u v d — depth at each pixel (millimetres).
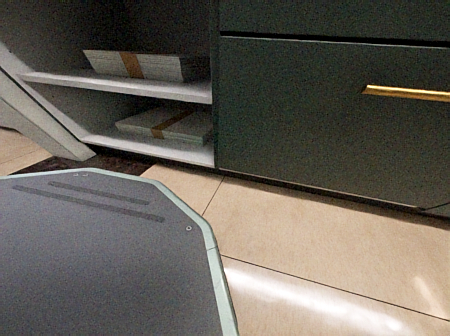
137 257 153
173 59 362
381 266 370
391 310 306
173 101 870
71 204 198
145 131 594
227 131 337
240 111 288
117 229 175
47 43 425
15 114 443
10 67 382
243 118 299
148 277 140
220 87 259
